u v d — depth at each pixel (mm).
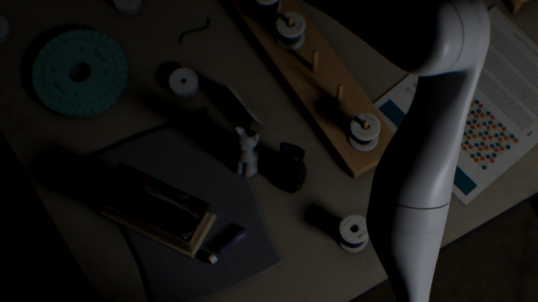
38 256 2203
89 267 1924
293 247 1956
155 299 1916
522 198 2005
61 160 1967
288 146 1885
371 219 1509
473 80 1449
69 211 1946
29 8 2034
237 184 1974
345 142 1987
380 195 1487
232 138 1997
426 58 1377
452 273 2743
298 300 1934
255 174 1983
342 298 1940
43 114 1985
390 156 1483
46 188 1953
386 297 2718
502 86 2052
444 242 1976
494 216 1993
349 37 2059
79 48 2010
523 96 2050
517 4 2063
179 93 1996
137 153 1976
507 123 2035
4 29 2005
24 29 2023
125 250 1935
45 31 2024
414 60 1386
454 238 1979
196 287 1925
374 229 1507
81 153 1972
